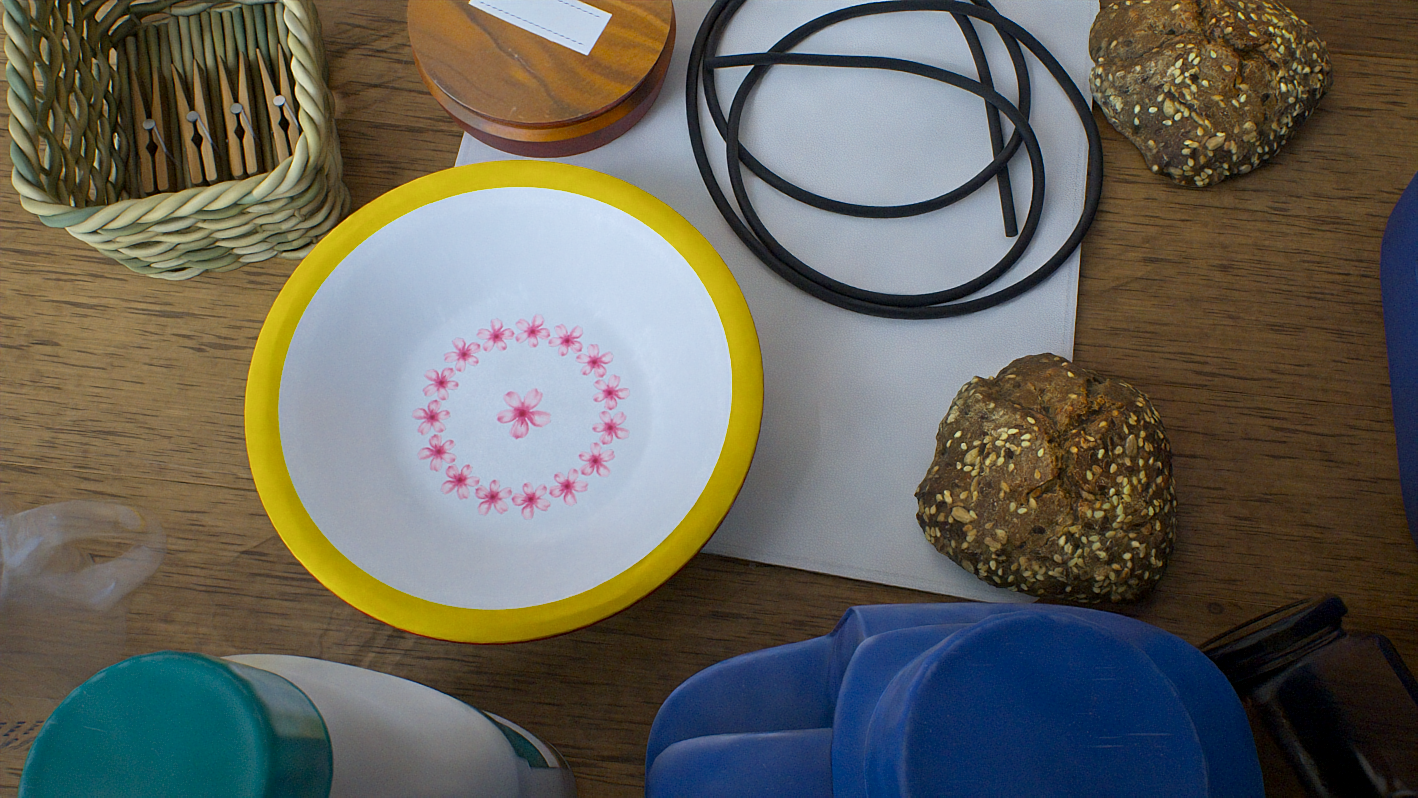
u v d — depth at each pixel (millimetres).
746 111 581
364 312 509
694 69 583
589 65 546
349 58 595
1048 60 584
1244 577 505
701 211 561
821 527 507
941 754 204
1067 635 212
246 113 563
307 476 471
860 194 565
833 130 578
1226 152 553
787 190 560
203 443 522
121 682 227
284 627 494
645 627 495
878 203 563
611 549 471
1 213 561
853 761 252
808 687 356
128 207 475
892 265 552
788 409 526
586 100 539
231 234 512
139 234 497
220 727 224
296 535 454
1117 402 492
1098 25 589
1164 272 556
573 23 554
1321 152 580
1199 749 205
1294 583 504
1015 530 476
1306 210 568
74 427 524
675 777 277
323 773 248
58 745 223
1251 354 541
